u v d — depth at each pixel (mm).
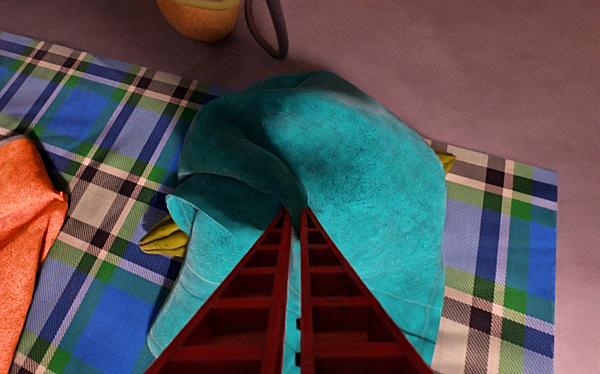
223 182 115
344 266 70
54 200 166
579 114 165
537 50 183
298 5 220
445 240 146
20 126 202
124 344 143
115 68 213
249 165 104
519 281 136
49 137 196
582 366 123
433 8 205
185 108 193
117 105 200
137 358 140
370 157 116
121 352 142
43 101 208
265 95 116
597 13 189
